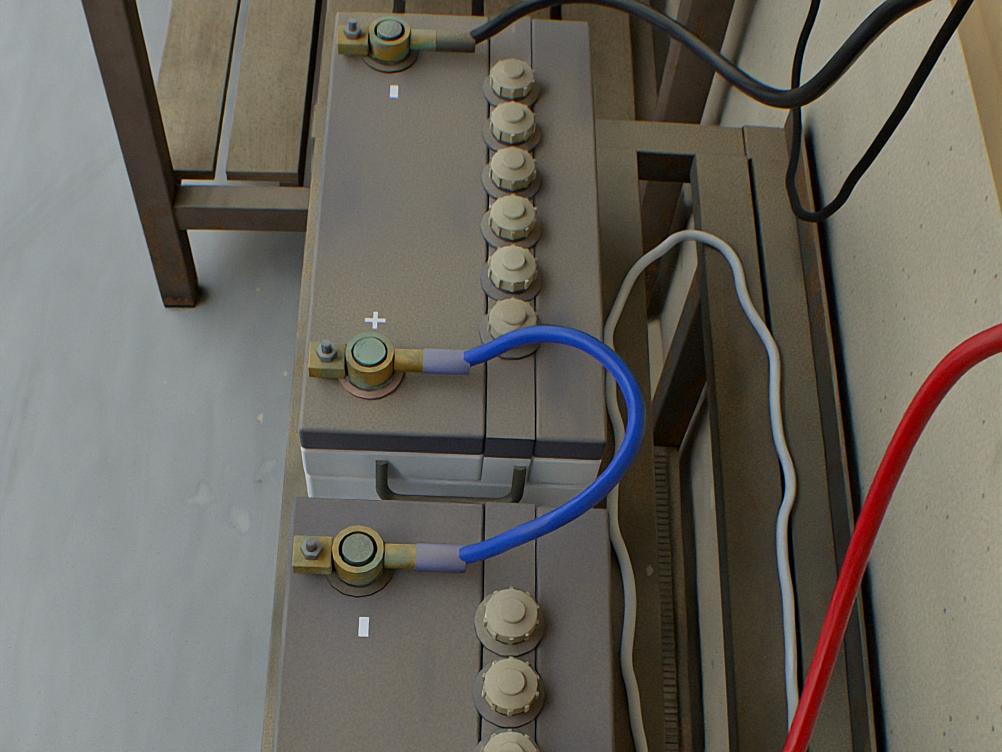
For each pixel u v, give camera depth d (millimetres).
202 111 1538
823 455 911
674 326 1589
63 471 1602
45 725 1479
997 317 664
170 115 1536
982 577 680
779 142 1025
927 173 762
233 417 1632
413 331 720
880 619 838
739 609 865
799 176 985
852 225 908
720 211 991
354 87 789
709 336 951
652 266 1569
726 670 869
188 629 1524
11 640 1518
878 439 850
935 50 606
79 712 1486
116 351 1668
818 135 990
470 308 726
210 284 1708
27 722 1481
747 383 932
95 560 1557
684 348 1278
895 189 819
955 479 720
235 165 1506
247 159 1509
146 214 1512
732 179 1004
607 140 1022
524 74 773
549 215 752
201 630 1524
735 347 943
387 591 661
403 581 663
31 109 1827
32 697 1492
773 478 903
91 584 1545
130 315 1689
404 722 636
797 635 866
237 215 1517
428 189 758
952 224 724
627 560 870
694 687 1412
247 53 1575
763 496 897
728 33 1304
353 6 1608
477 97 787
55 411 1634
